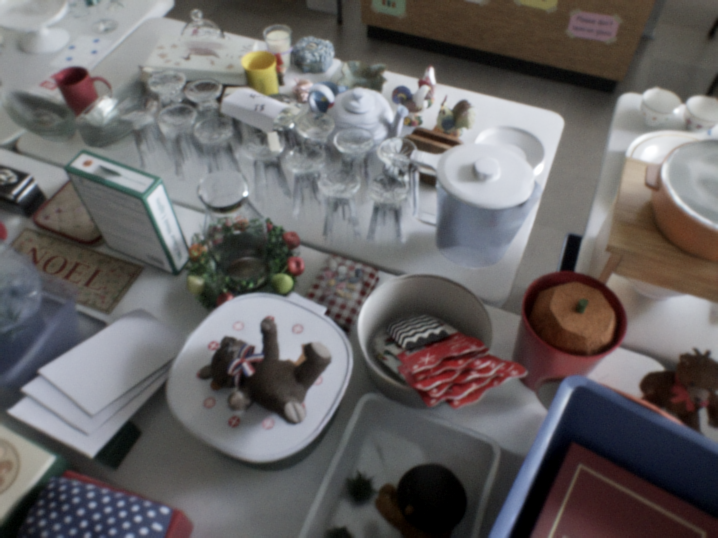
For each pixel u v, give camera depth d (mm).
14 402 1070
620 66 2571
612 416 821
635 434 819
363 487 949
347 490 981
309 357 889
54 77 1457
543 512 810
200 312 1180
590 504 816
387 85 1587
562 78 2749
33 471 887
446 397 889
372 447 1022
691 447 776
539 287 1020
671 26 3020
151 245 1172
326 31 3011
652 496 822
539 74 2777
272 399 900
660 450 812
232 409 888
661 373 1010
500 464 1004
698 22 3039
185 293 1207
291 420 842
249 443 917
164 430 1041
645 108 1450
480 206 1065
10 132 1488
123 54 1672
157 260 1213
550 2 2477
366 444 1025
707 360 953
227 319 1046
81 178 1086
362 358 1120
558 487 829
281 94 1568
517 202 1067
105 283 1217
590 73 2647
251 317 1048
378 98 1381
